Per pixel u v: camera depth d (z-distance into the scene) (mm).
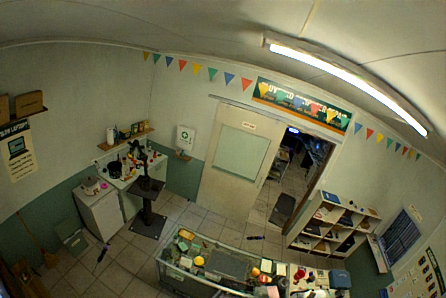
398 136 1653
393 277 971
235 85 2273
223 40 1068
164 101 2686
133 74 2117
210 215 3080
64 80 1107
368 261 1718
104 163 2151
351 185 2221
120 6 476
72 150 1518
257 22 561
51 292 720
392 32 175
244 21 589
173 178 3222
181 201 3217
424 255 611
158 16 665
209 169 2837
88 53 1248
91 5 387
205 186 2993
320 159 5380
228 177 2784
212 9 519
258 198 3921
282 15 421
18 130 712
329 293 1063
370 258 1711
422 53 133
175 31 1002
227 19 611
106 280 1373
